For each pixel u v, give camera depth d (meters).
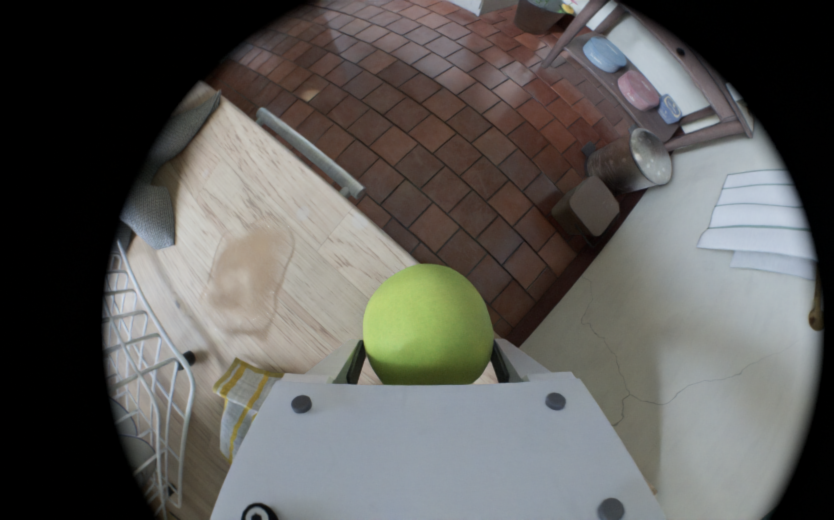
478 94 0.897
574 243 1.118
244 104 0.679
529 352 0.925
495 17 0.753
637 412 0.431
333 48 0.695
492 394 0.073
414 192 0.972
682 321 0.458
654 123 0.817
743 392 0.251
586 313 0.799
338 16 0.605
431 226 1.014
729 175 0.382
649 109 0.796
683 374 0.387
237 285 0.146
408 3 0.652
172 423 0.152
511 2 0.682
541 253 1.105
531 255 1.100
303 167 0.138
